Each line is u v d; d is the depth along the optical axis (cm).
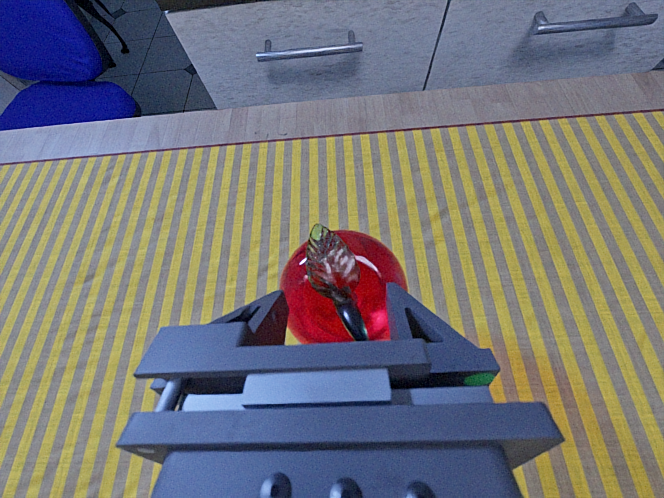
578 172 29.5
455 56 41.4
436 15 36.1
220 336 8.1
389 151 32.7
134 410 24.0
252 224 30.4
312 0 34.2
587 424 20.9
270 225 30.1
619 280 24.8
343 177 31.8
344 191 31.1
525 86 35.1
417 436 5.5
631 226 26.7
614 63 43.0
